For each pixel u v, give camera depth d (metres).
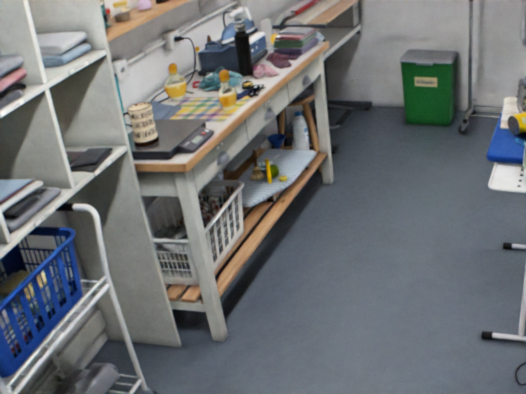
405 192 4.268
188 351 3.125
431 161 4.612
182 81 3.145
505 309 3.344
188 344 3.163
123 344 3.170
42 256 2.666
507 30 4.887
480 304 3.375
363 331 3.222
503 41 4.946
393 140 4.895
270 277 3.571
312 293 3.456
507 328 3.233
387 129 5.056
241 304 3.395
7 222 2.016
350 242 3.821
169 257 3.141
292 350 3.123
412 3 4.866
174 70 3.065
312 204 4.169
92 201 2.704
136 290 2.973
